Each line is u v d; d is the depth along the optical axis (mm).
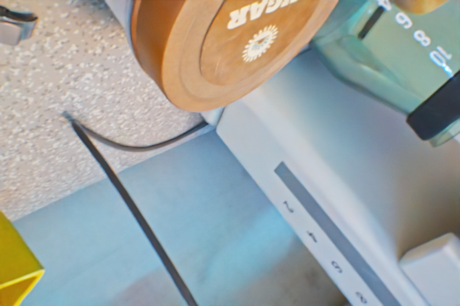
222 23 111
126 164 369
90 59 213
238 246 402
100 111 263
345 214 243
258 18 123
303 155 255
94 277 332
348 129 279
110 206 377
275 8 125
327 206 253
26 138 232
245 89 167
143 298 337
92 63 217
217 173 450
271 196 303
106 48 214
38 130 234
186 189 421
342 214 245
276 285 392
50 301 306
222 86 150
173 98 128
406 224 244
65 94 223
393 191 257
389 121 301
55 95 218
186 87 131
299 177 263
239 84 160
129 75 251
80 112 249
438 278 200
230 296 367
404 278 226
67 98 228
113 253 351
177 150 448
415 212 253
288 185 278
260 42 139
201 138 473
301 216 282
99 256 345
